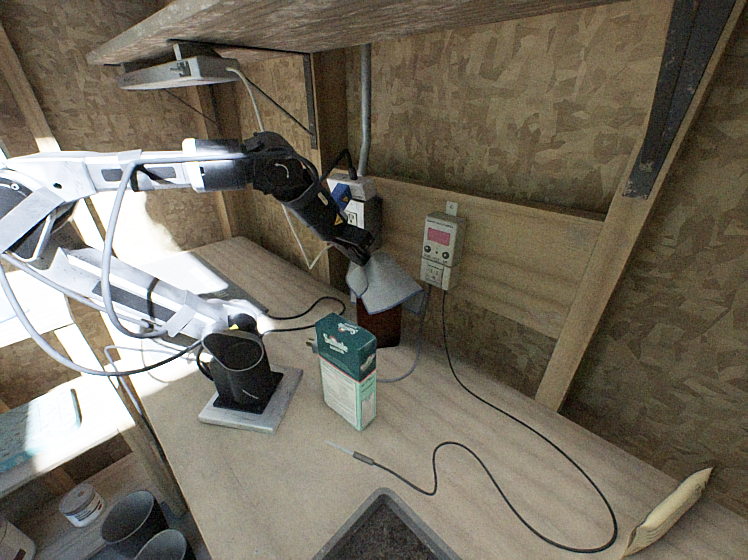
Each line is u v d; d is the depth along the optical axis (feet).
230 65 1.697
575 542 1.236
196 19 1.209
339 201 1.530
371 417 1.683
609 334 1.685
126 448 4.323
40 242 1.010
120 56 2.183
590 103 1.398
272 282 3.018
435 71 1.832
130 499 2.988
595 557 1.195
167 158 1.005
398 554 1.106
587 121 1.428
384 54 2.024
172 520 3.810
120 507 2.943
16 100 2.414
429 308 2.566
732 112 1.132
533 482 1.430
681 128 1.038
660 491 1.395
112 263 1.253
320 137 2.338
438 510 1.335
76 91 2.813
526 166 1.674
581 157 1.492
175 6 1.216
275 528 1.282
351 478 1.450
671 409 1.607
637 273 1.502
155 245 3.689
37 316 2.337
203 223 3.980
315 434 1.642
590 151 1.460
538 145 1.599
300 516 1.319
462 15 1.176
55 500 3.600
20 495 3.630
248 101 3.353
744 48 1.066
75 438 2.839
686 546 1.223
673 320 1.469
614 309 1.625
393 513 1.215
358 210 2.142
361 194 1.491
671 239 1.372
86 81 2.834
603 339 1.715
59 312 2.380
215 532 1.272
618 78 1.307
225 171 1.166
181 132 3.474
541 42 1.442
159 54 2.102
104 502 3.555
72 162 0.993
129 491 3.679
